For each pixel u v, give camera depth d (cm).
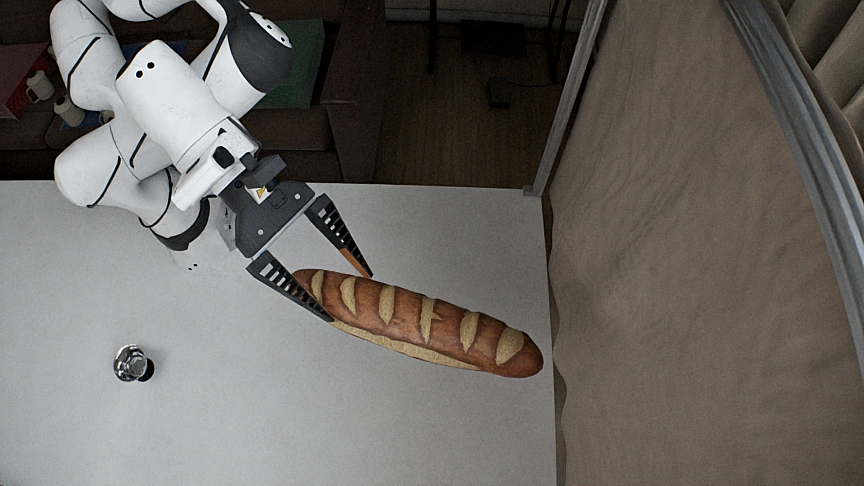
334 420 83.0
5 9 177.6
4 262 97.4
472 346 50.9
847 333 22.5
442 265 97.9
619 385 57.6
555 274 92.6
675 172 46.5
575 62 71.7
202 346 89.3
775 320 29.2
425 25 251.4
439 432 82.1
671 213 45.3
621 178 60.6
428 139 212.6
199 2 54.8
